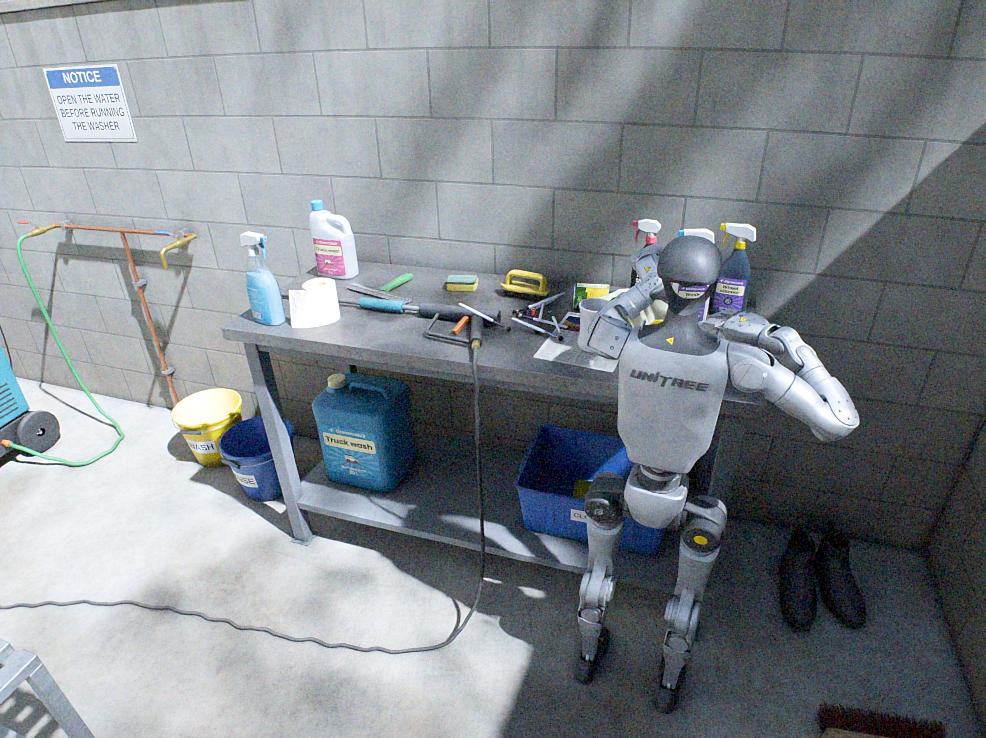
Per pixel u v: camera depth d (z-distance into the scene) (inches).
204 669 70.98
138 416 117.85
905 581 79.65
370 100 76.49
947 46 55.92
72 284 110.94
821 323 73.03
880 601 77.08
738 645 72.56
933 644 71.21
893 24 56.49
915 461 77.82
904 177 62.67
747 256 71.91
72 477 101.96
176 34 79.83
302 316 69.04
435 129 75.86
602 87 67.65
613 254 76.89
